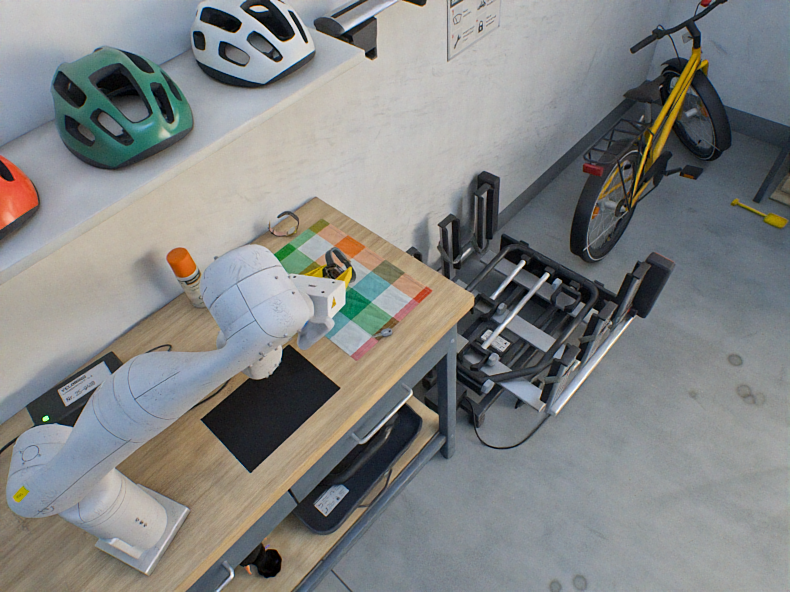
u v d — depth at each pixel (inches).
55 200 31.47
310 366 46.14
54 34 34.64
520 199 102.87
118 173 32.55
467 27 64.81
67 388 44.43
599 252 93.79
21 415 45.64
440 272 86.63
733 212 100.56
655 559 66.51
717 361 82.19
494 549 68.75
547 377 66.31
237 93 36.95
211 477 40.89
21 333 43.11
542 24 77.21
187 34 40.87
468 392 82.56
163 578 36.80
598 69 99.19
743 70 106.40
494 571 67.21
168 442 42.96
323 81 37.74
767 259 93.22
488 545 69.10
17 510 27.90
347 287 51.15
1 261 28.68
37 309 43.09
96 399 25.45
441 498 73.20
